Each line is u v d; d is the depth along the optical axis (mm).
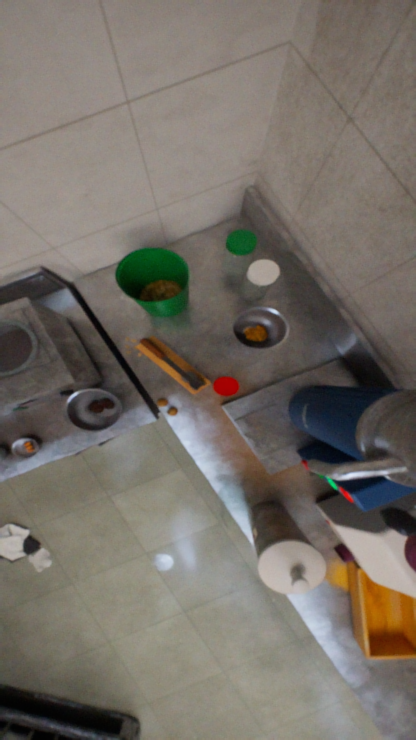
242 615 1418
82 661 1407
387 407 308
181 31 274
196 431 610
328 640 581
